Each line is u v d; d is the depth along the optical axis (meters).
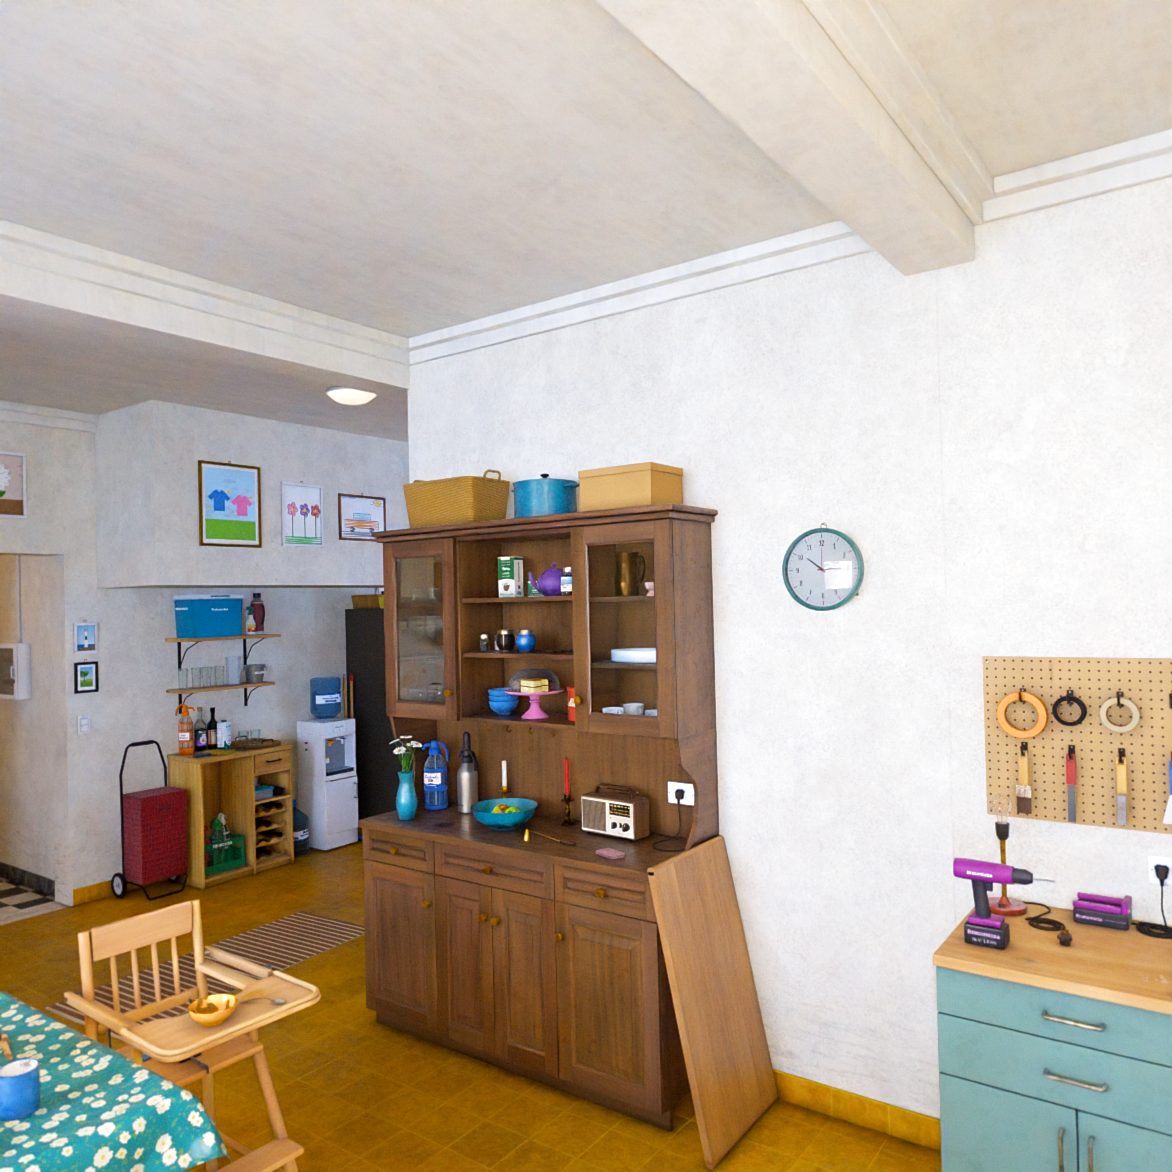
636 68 2.194
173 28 2.001
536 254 3.349
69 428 5.749
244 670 6.731
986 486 2.899
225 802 6.499
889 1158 2.950
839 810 3.187
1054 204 2.765
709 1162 2.910
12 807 6.296
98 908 5.647
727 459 3.438
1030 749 2.808
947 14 2.018
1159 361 2.623
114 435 5.747
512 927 3.479
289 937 5.052
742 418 3.401
